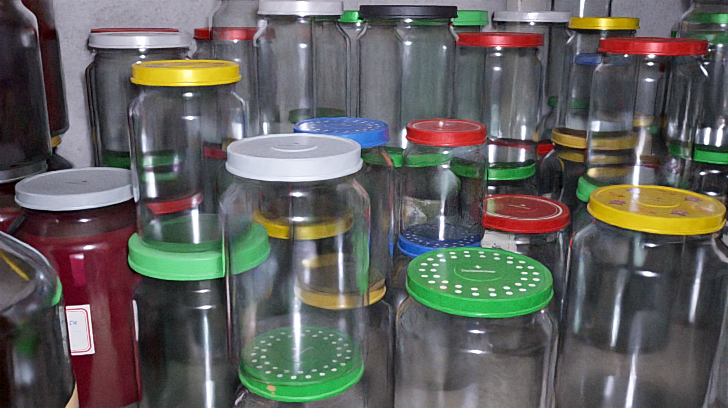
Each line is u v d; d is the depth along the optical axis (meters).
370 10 0.562
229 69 0.410
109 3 0.722
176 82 0.393
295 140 0.348
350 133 0.435
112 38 0.553
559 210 0.585
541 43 0.629
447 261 0.414
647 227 0.420
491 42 0.612
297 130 0.450
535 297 0.368
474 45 0.619
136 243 0.436
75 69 0.725
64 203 0.453
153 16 0.743
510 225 0.556
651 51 0.525
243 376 0.352
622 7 0.994
